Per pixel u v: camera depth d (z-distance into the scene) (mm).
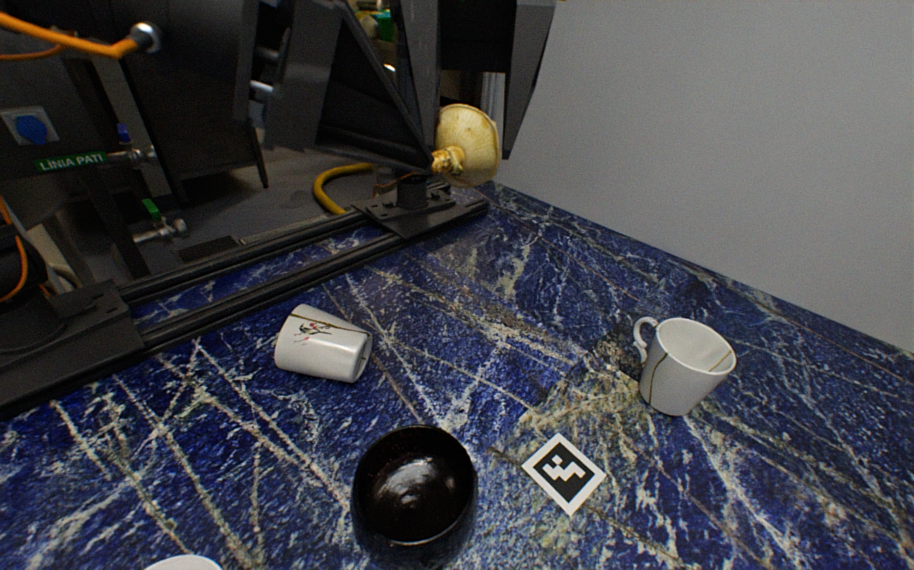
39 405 459
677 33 670
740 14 605
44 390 459
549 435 465
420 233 772
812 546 383
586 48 784
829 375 569
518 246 816
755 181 674
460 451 370
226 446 431
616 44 743
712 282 748
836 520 404
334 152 206
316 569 345
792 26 571
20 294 459
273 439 441
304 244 763
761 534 389
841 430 493
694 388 450
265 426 453
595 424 480
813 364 585
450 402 494
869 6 514
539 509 396
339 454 431
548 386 524
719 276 766
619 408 501
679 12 657
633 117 773
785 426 493
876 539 391
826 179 609
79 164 1092
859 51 535
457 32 293
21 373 450
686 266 789
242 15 172
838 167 594
